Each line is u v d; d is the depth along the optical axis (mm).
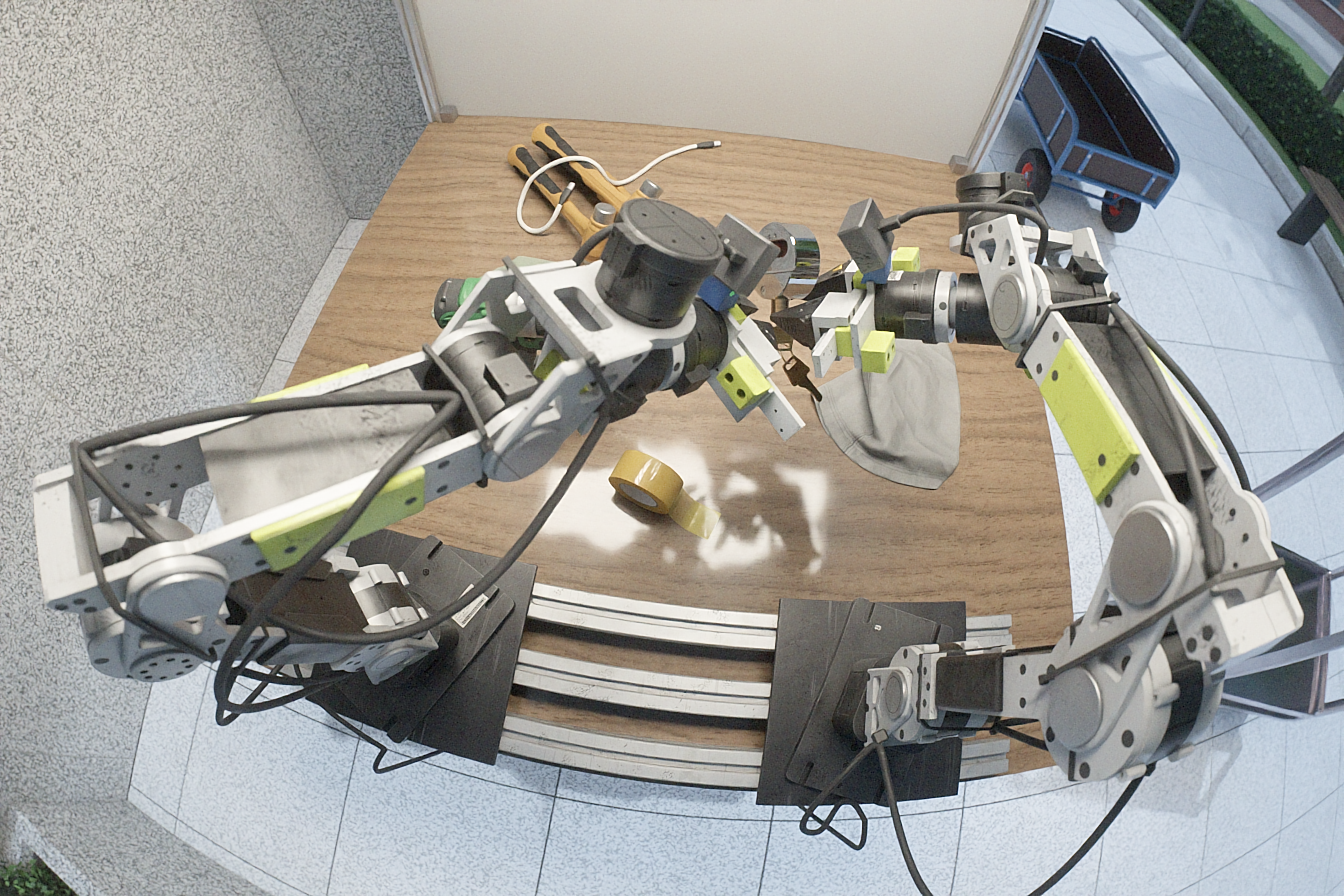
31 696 629
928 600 554
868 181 984
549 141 966
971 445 669
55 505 157
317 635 228
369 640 241
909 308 410
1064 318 275
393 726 449
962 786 892
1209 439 177
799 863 838
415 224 951
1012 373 729
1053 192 2116
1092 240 298
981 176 373
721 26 896
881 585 573
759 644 513
